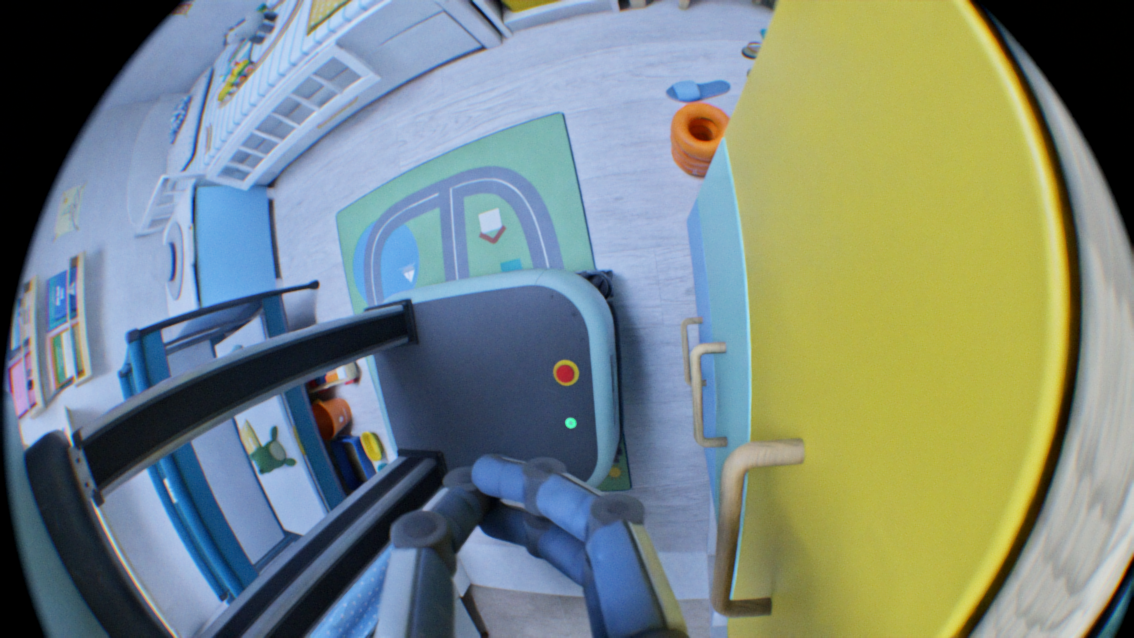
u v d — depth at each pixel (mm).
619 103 639
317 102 555
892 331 71
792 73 73
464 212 820
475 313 649
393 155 784
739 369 317
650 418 941
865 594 83
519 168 749
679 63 557
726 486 170
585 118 671
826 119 69
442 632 78
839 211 85
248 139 519
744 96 130
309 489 1061
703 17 467
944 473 51
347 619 769
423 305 664
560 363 650
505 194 783
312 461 997
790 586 164
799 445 154
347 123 749
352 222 886
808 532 145
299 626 376
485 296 632
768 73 90
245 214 780
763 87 102
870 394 88
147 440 185
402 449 820
